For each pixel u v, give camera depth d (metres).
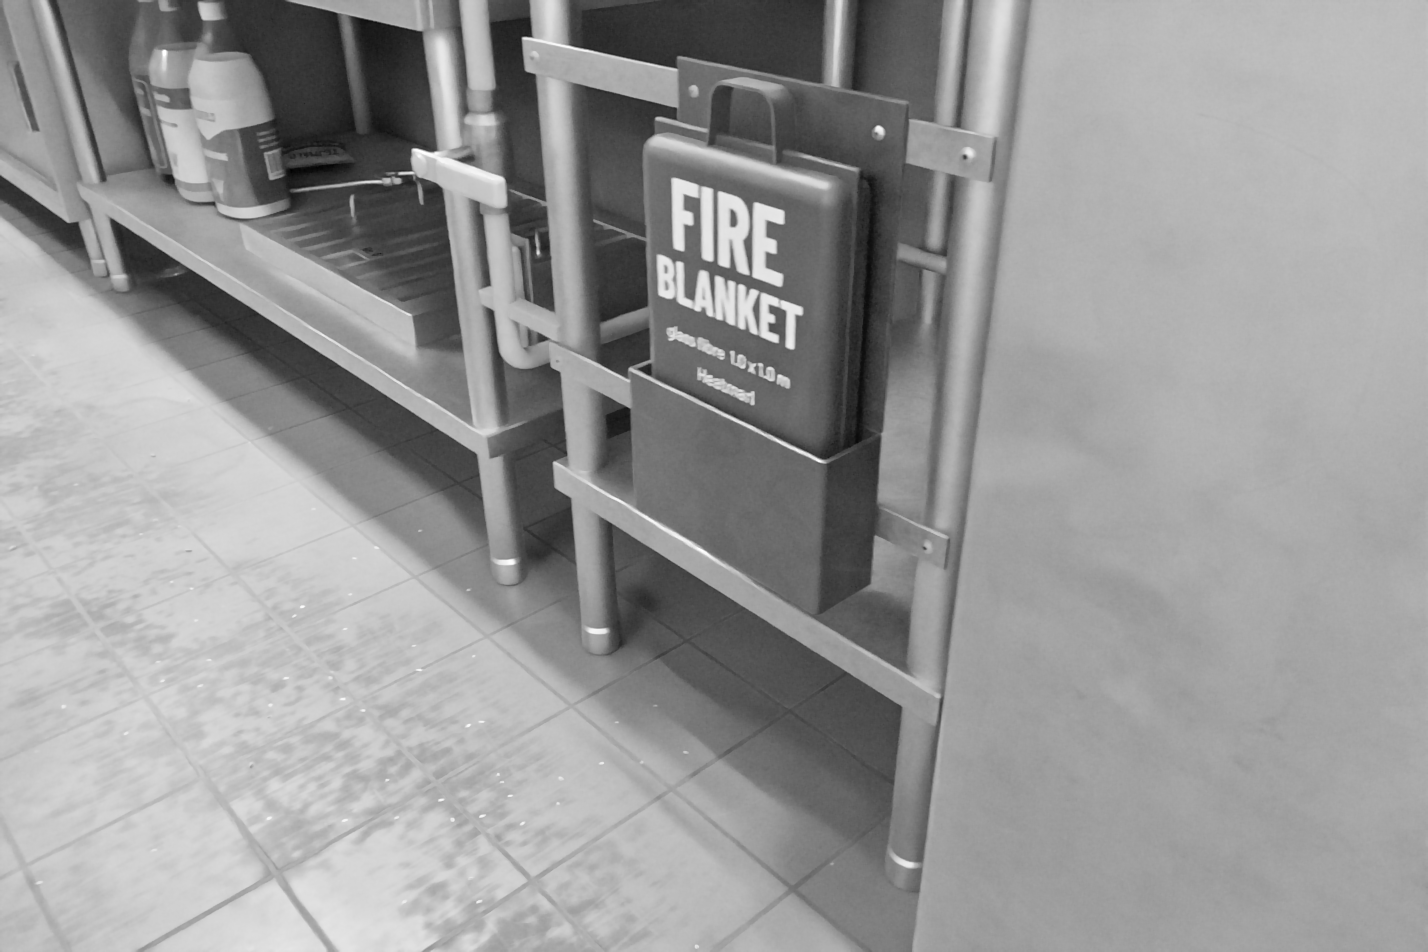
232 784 1.025
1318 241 0.352
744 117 0.732
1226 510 0.408
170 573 1.312
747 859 0.948
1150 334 0.405
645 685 1.138
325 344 1.404
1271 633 0.411
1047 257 0.426
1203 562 0.422
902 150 0.649
